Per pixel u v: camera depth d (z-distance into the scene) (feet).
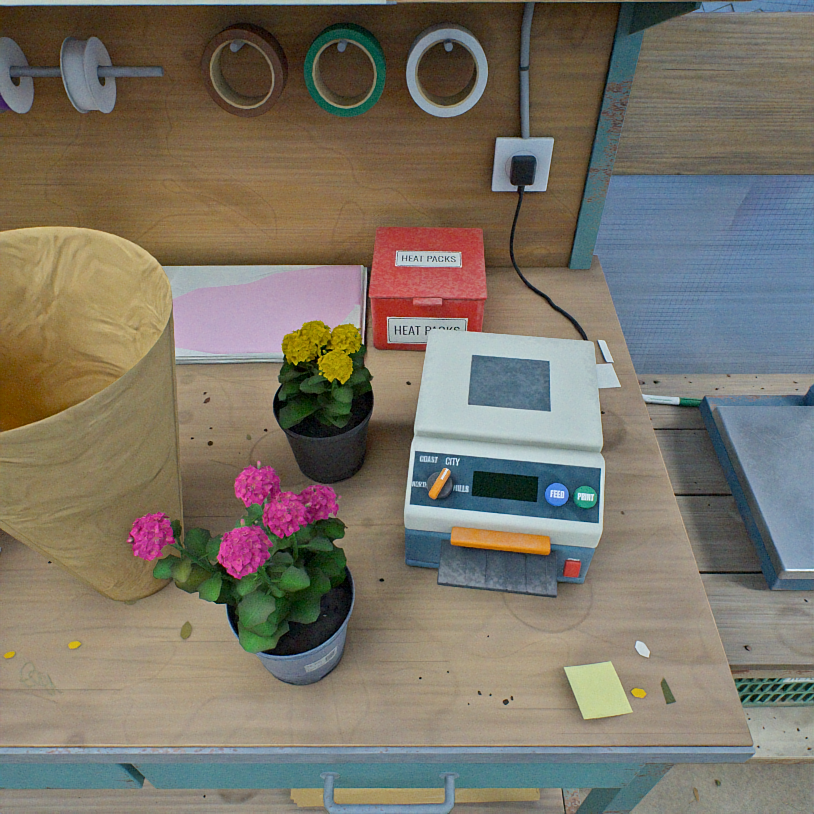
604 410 3.114
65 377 2.297
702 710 2.222
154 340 2.126
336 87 3.123
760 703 4.504
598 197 3.510
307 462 2.729
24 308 2.133
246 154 3.357
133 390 1.666
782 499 3.566
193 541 1.950
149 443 1.870
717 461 4.077
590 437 2.371
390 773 2.462
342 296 3.590
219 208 3.574
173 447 2.063
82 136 3.291
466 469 2.323
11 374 2.197
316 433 2.586
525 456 2.325
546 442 2.379
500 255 3.787
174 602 2.482
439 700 2.245
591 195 3.502
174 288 3.639
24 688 2.275
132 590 2.399
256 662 2.332
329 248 3.754
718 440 4.016
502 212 3.592
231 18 2.913
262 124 3.248
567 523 2.262
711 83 3.335
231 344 3.339
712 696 2.252
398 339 3.324
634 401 3.151
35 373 2.245
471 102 2.938
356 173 3.431
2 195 3.519
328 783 2.435
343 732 2.179
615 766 2.401
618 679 2.290
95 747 2.162
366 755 2.160
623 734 2.173
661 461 2.914
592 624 2.421
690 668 2.315
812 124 3.484
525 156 3.303
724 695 2.254
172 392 1.919
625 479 2.850
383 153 3.354
